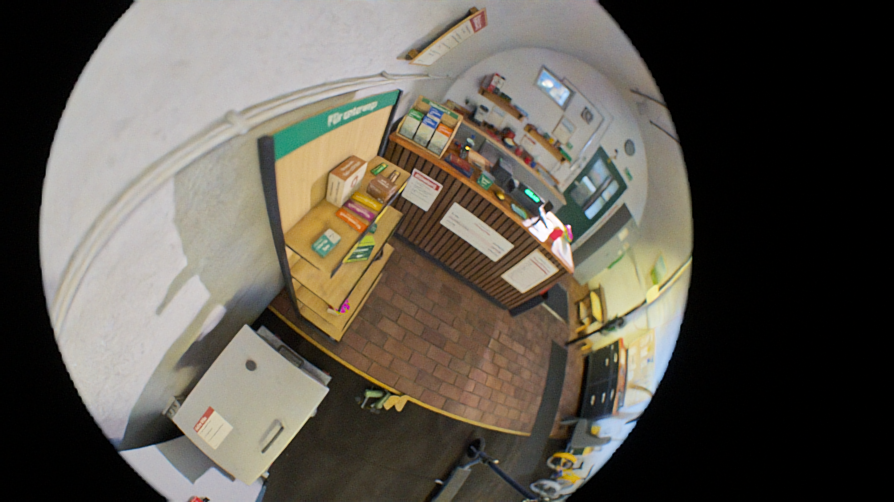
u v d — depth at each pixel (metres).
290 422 0.514
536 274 1.363
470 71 2.191
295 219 0.653
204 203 0.445
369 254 0.902
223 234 0.621
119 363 0.217
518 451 0.887
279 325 1.381
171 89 0.147
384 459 0.918
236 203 0.591
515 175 2.384
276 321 1.392
